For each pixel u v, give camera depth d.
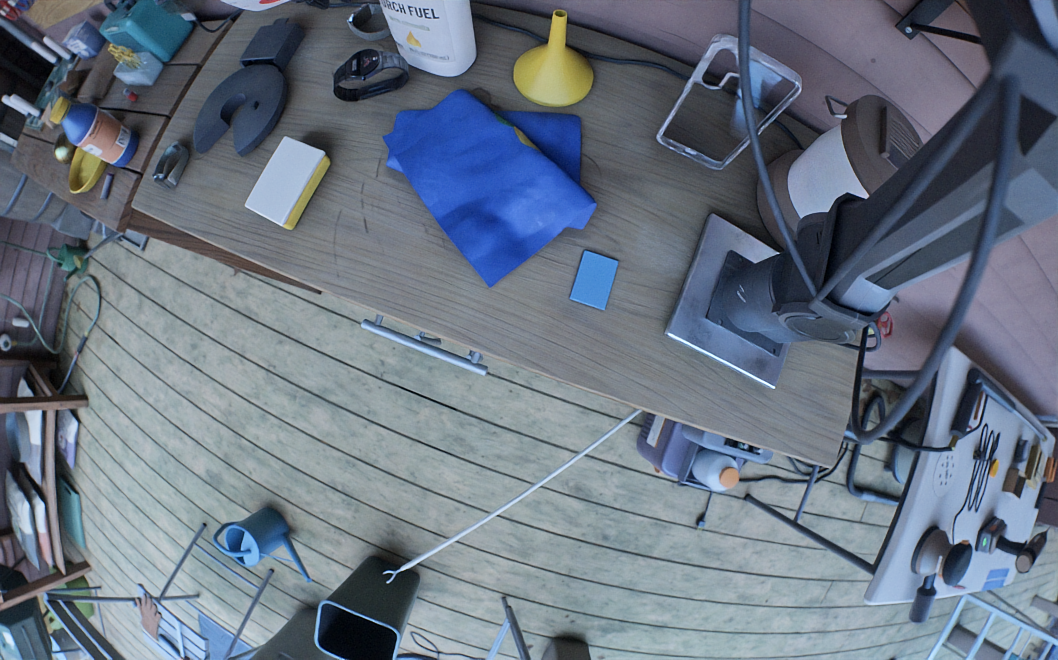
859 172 0.235
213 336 1.261
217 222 0.385
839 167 0.263
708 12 0.331
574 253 0.385
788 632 1.169
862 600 1.175
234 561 1.174
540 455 1.243
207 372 1.248
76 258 0.942
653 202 0.391
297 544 1.194
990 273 0.406
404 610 0.954
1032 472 0.477
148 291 1.273
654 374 0.375
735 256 0.369
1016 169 0.054
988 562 0.487
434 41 0.339
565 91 0.384
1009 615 0.553
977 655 0.743
